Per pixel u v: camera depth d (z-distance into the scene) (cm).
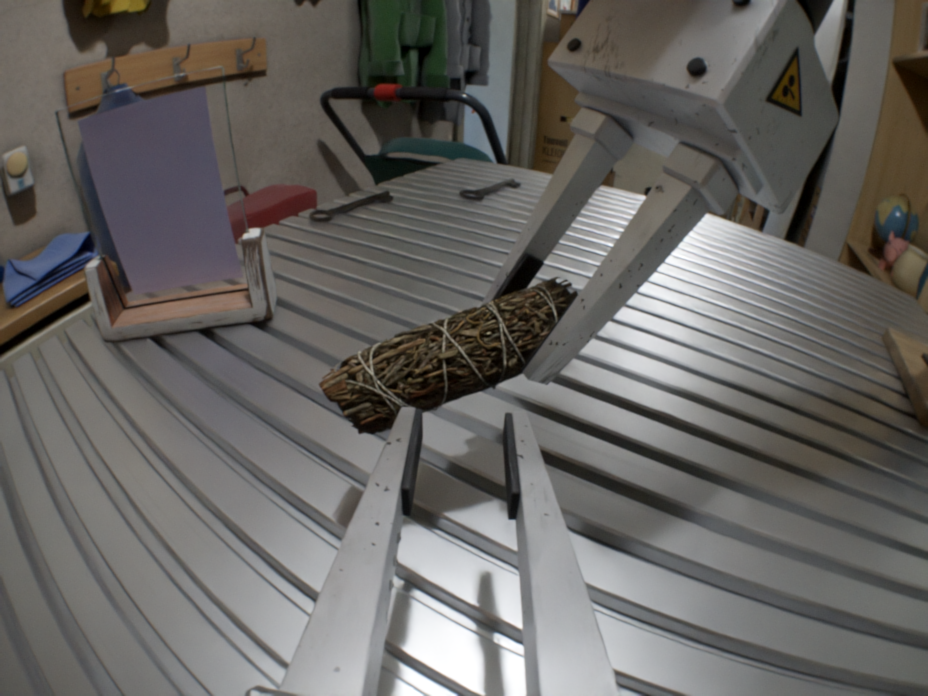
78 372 25.6
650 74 10.6
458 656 13.9
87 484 18.1
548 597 7.2
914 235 80.9
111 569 14.7
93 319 32.1
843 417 24.3
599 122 14.9
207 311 30.1
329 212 50.3
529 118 243.0
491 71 233.5
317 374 27.1
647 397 26.2
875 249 96.4
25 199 54.4
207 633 13.4
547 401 25.8
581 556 17.5
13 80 42.1
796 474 21.4
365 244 44.4
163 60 67.5
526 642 7.2
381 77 114.7
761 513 18.7
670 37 10.1
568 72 14.3
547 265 42.0
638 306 35.7
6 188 48.0
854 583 14.2
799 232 180.3
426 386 15.3
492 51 226.0
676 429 25.0
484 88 241.8
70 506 17.9
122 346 28.6
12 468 17.6
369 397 14.7
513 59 224.4
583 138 15.7
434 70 123.2
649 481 20.9
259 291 30.5
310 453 23.4
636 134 14.9
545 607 7.0
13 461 18.1
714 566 16.5
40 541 14.6
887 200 85.3
